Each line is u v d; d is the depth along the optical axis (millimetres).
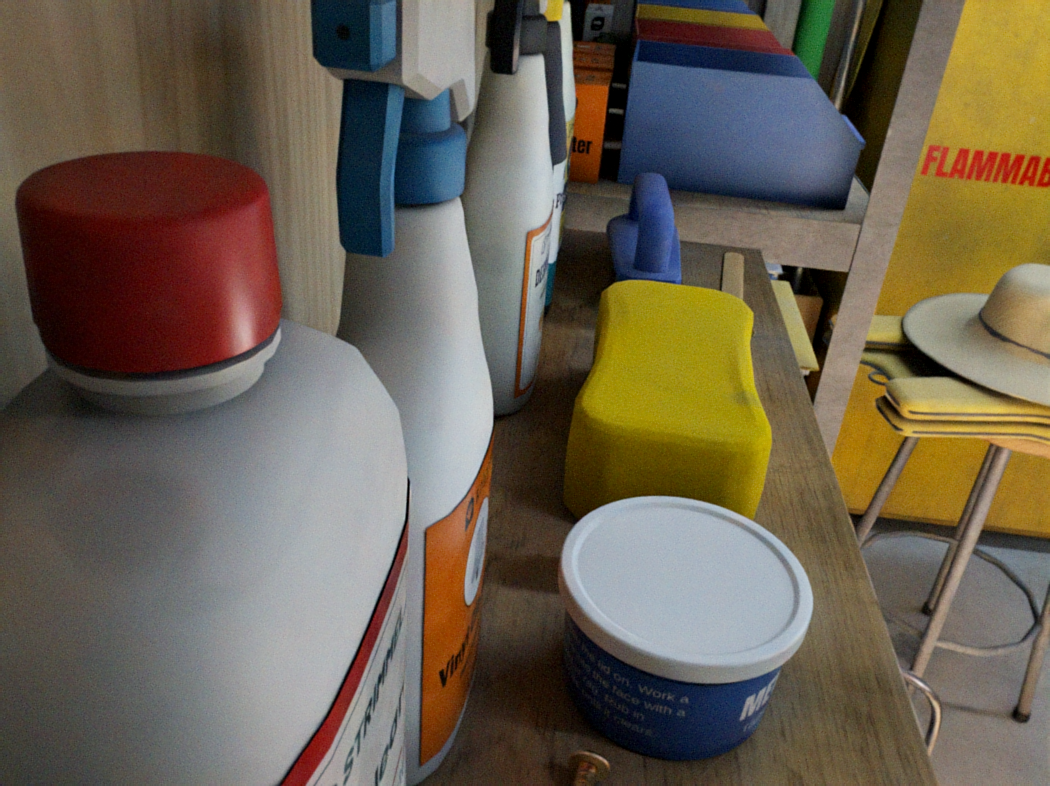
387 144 217
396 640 171
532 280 513
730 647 319
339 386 142
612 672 331
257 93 270
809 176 927
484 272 501
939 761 1542
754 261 824
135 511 108
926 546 2064
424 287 260
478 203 488
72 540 106
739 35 1188
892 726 366
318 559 123
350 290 267
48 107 171
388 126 216
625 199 910
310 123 320
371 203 222
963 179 1676
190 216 108
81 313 110
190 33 223
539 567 434
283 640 115
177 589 106
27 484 110
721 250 843
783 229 907
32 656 102
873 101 1795
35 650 102
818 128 903
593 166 941
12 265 166
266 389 129
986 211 1699
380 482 147
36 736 102
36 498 108
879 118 1741
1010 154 1645
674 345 509
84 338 112
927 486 2007
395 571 159
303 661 120
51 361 119
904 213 1718
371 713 155
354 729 144
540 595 417
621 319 533
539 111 496
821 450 547
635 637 317
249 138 268
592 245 828
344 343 160
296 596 118
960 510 2028
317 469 127
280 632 114
